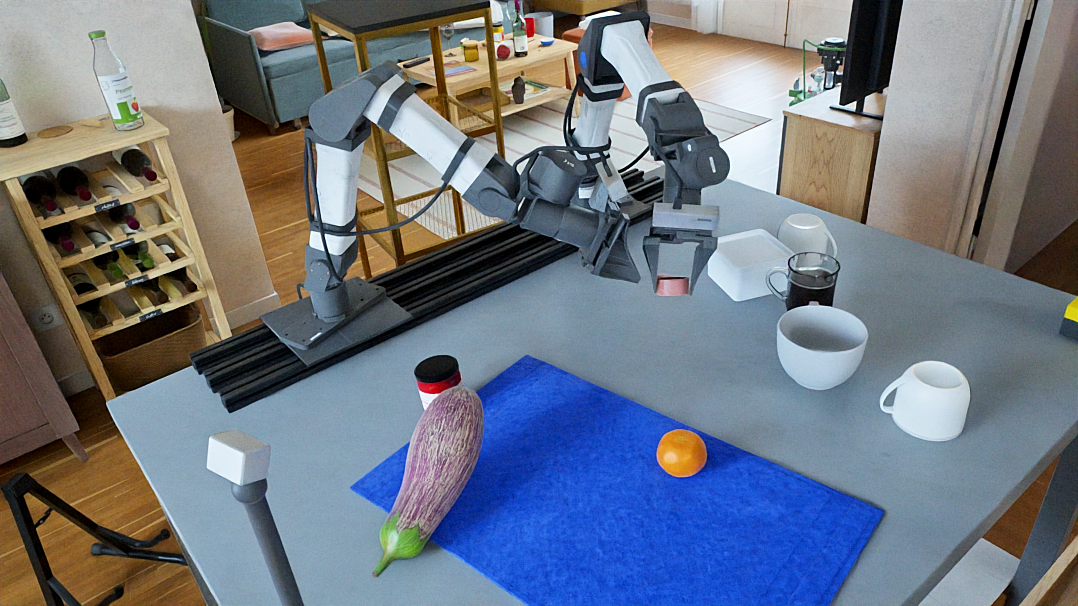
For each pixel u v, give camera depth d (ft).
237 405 4.036
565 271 5.003
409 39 16.719
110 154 8.261
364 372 4.250
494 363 4.234
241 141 15.701
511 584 3.012
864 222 9.708
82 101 7.917
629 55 4.069
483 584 3.038
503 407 3.898
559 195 3.668
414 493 3.165
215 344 4.402
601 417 3.783
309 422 3.930
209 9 16.339
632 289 4.764
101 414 8.591
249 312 9.921
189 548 3.298
